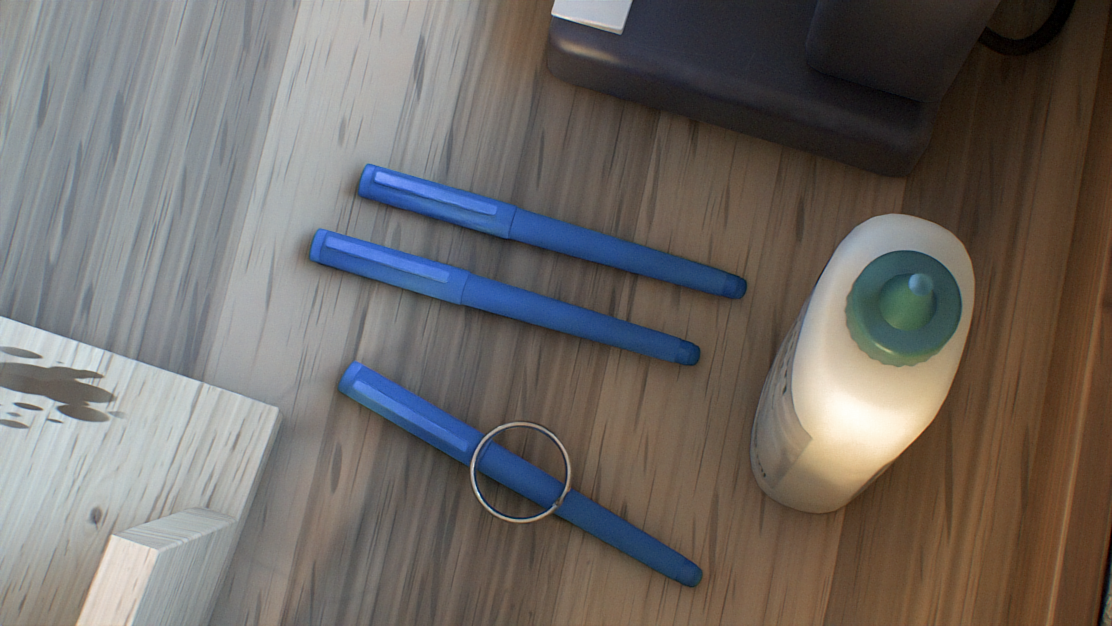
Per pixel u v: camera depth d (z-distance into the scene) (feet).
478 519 2.415
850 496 2.307
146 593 1.999
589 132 2.517
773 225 2.492
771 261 2.483
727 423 2.440
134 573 1.991
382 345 2.459
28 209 2.493
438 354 2.457
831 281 1.970
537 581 2.400
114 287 2.473
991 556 2.408
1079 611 2.199
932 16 2.129
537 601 2.395
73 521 2.364
